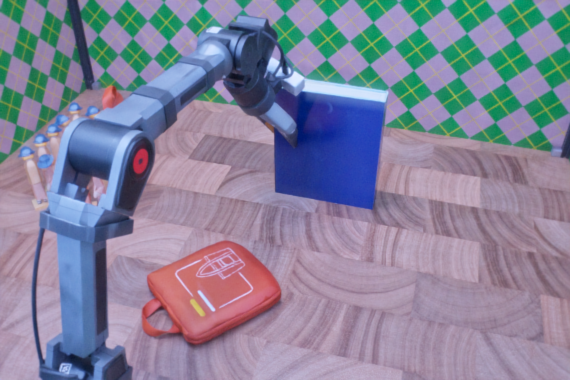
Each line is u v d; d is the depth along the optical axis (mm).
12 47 1232
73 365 661
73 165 598
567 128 1241
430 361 843
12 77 1249
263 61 866
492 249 1033
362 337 880
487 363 838
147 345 870
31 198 1160
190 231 1078
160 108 639
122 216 597
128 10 1378
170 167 1243
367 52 1272
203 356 854
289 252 1032
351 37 1262
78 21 1418
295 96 1023
